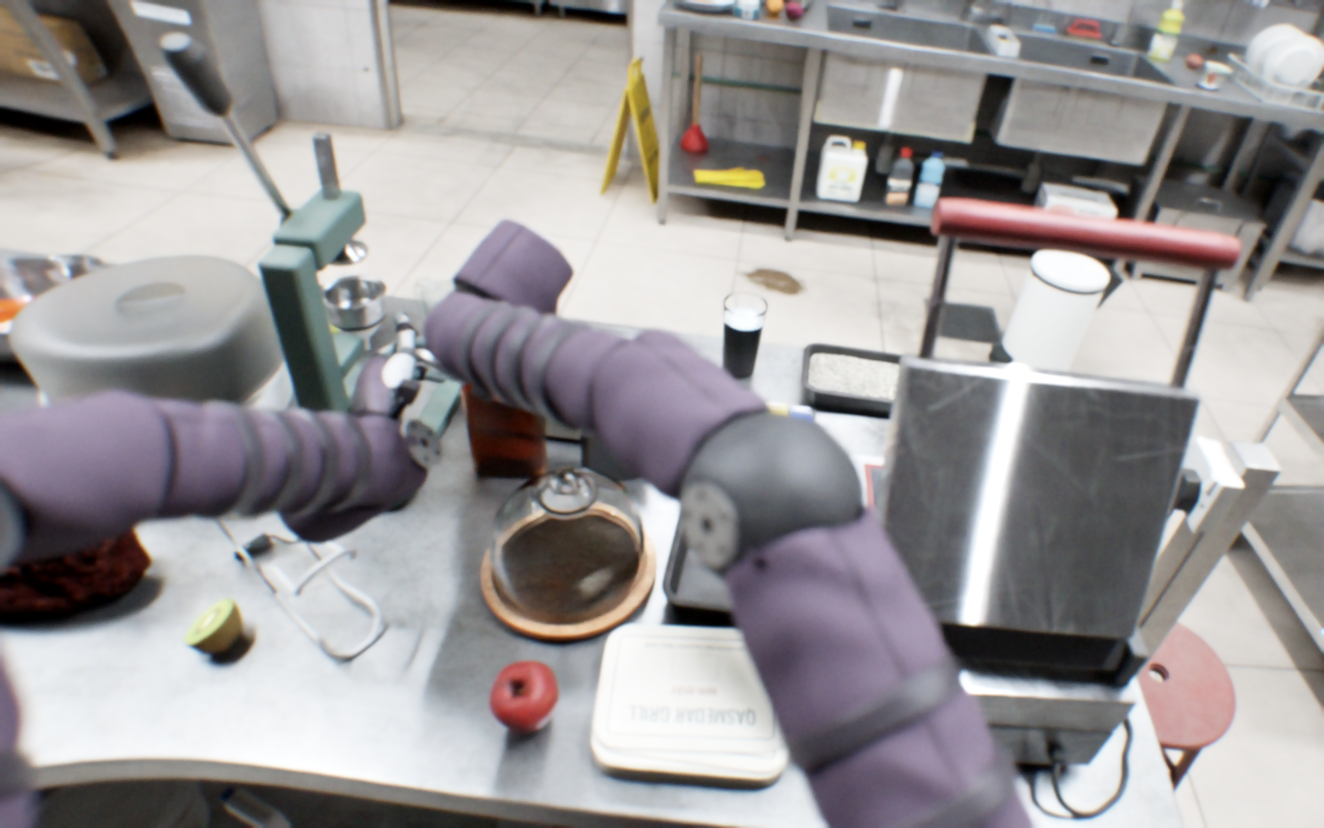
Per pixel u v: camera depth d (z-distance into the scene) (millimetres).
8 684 331
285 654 804
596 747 748
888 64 3122
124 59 3805
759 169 3685
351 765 725
